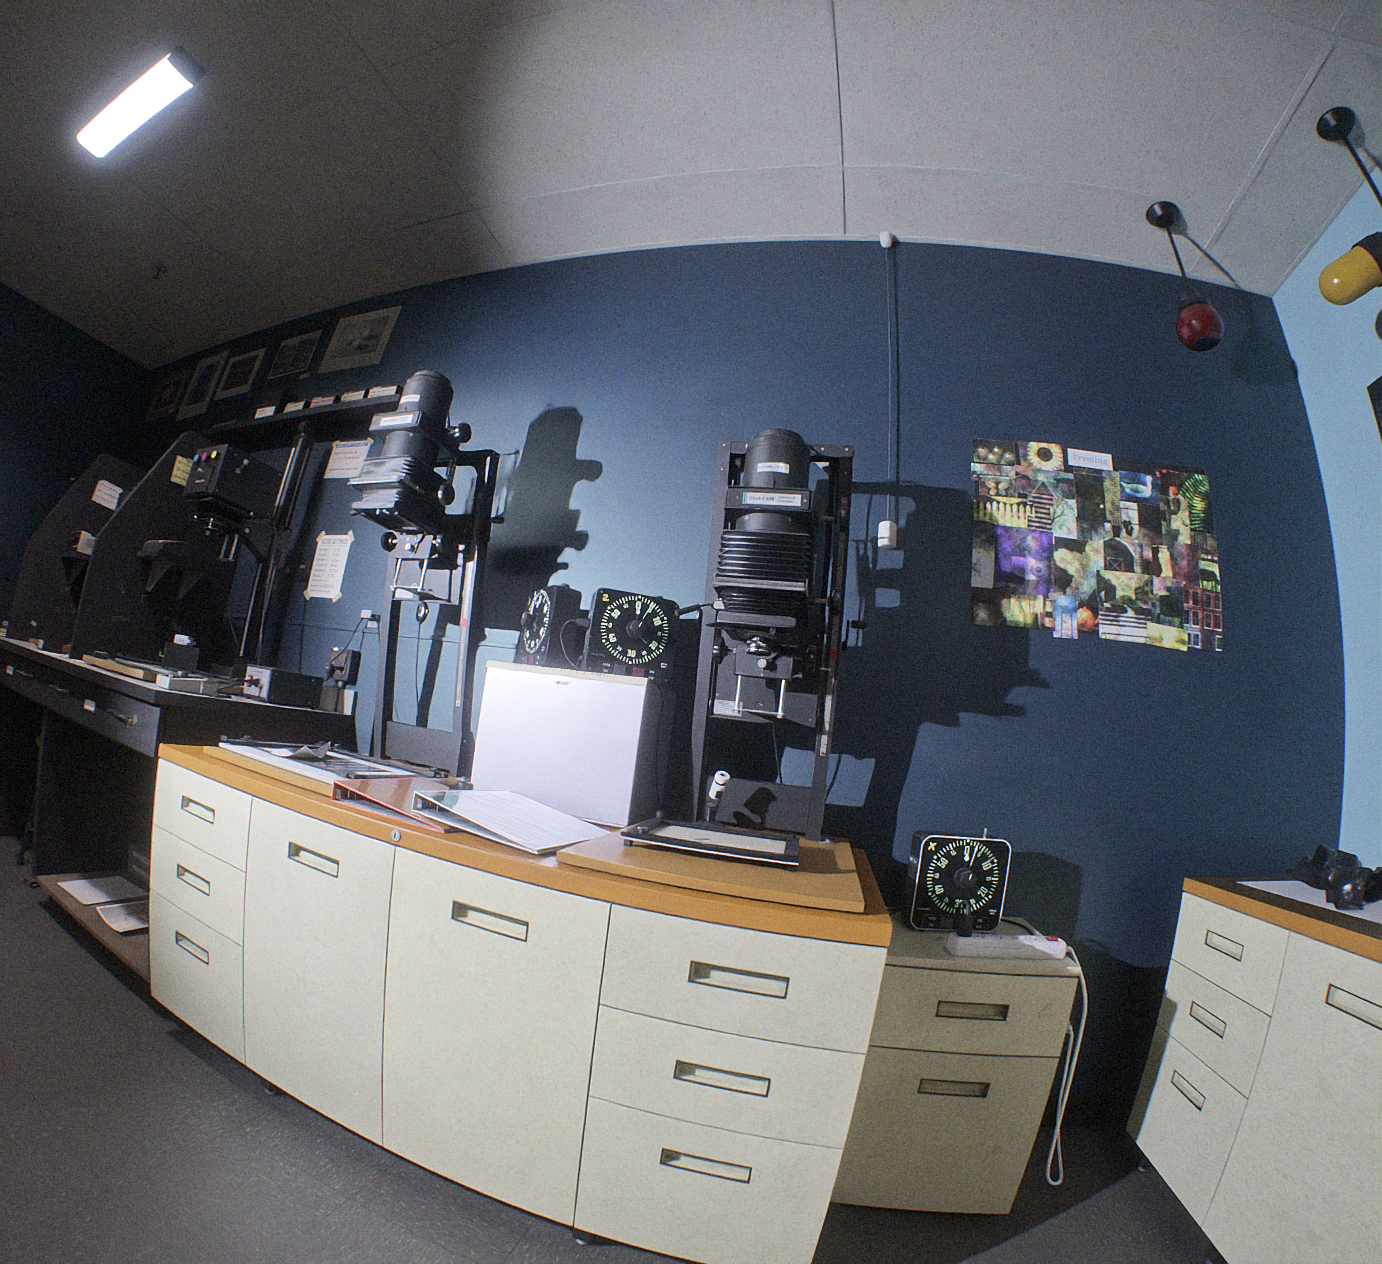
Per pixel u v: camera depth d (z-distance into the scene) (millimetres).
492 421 1878
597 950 793
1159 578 1312
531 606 1535
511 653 1699
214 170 1392
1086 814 1267
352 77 1141
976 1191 815
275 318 2318
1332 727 1107
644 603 1421
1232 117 839
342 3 903
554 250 1923
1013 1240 734
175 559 1670
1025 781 1321
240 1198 625
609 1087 748
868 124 1253
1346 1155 378
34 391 2020
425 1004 836
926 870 1136
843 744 1444
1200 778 1201
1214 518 1295
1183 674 1259
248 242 1787
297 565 1985
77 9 687
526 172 1556
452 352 1993
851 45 1024
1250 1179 520
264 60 1023
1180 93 849
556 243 1886
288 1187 697
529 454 1814
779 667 1223
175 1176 606
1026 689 1360
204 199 1516
